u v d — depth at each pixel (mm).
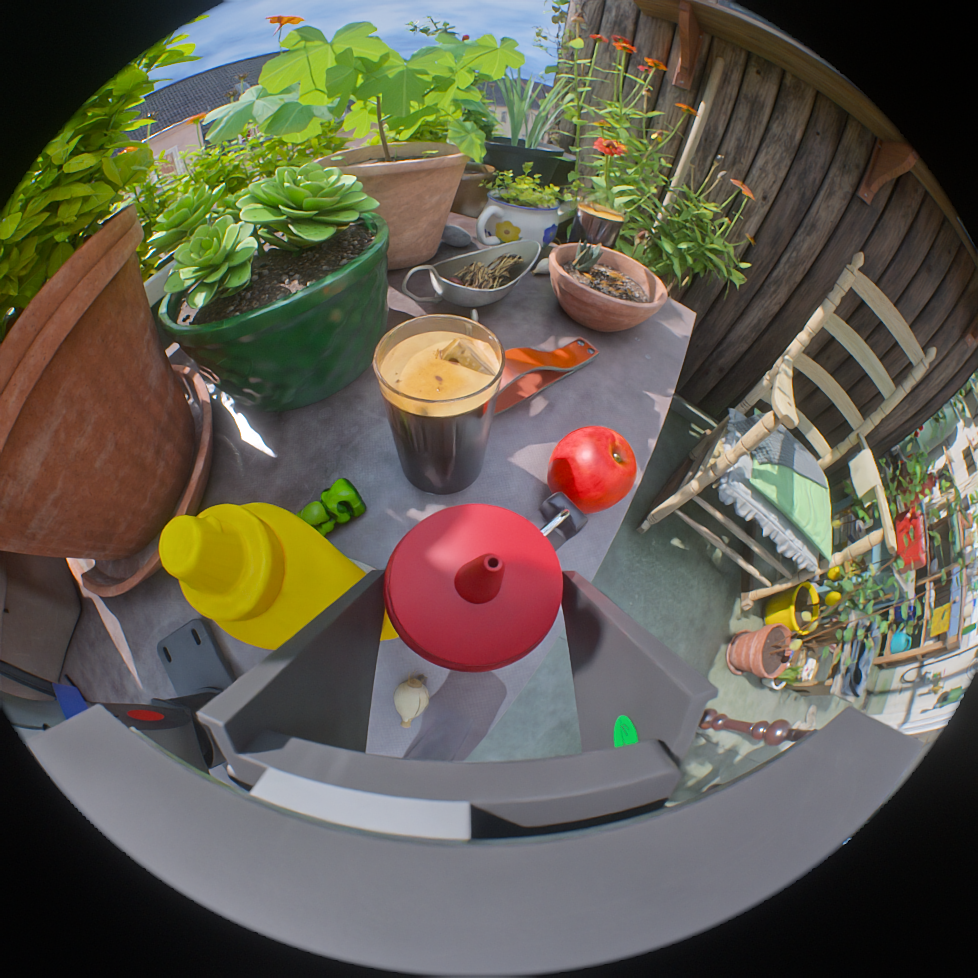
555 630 233
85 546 131
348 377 315
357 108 261
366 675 71
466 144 276
